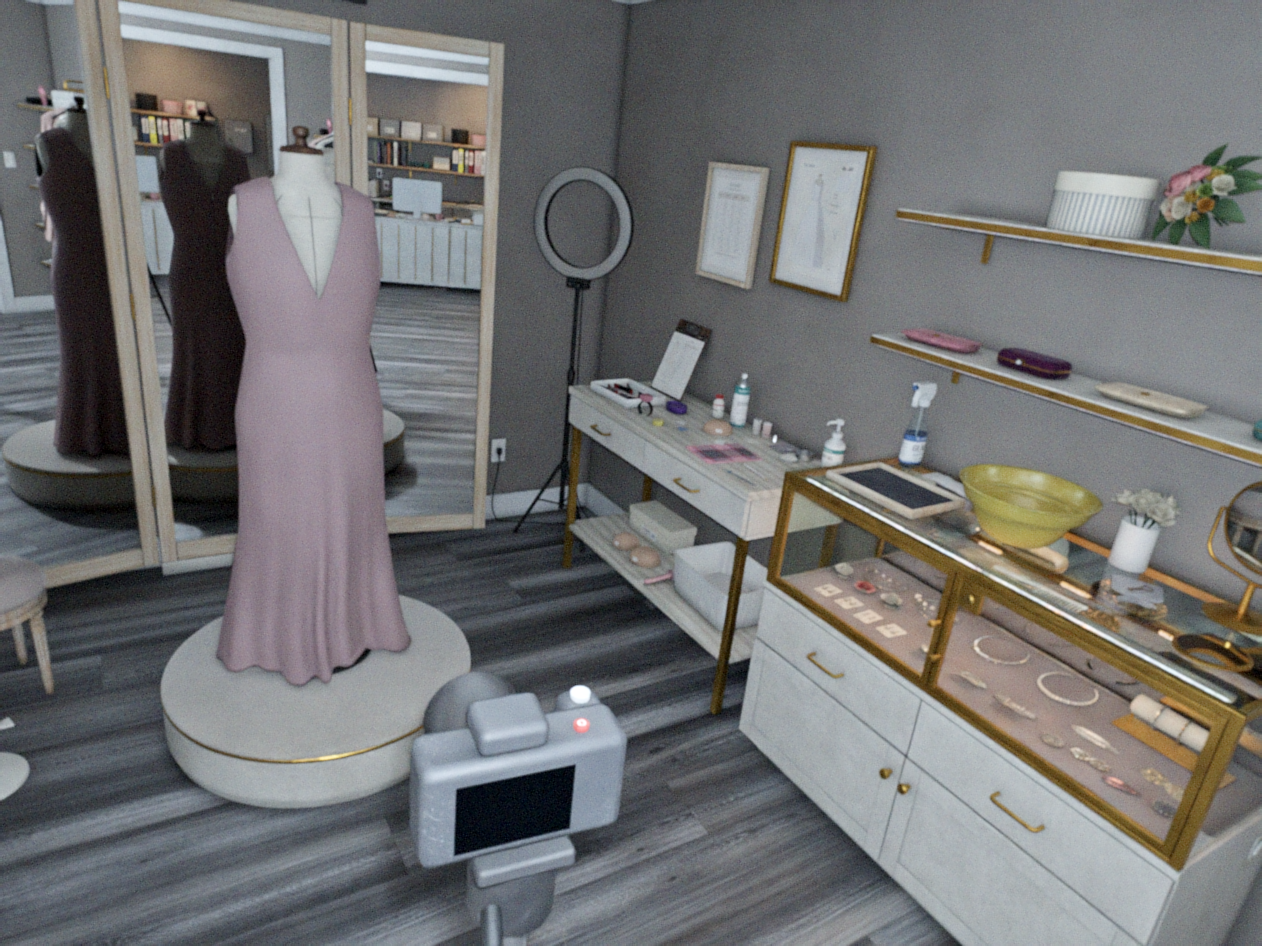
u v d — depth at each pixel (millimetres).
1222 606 1800
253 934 1957
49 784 2318
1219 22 1797
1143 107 1939
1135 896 1655
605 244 3995
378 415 2446
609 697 2927
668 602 3140
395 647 2692
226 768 2273
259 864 2138
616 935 2048
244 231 2103
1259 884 1908
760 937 2084
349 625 2531
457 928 2022
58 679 2730
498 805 478
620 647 3228
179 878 2078
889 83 2530
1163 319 1949
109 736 2511
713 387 3424
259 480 2326
